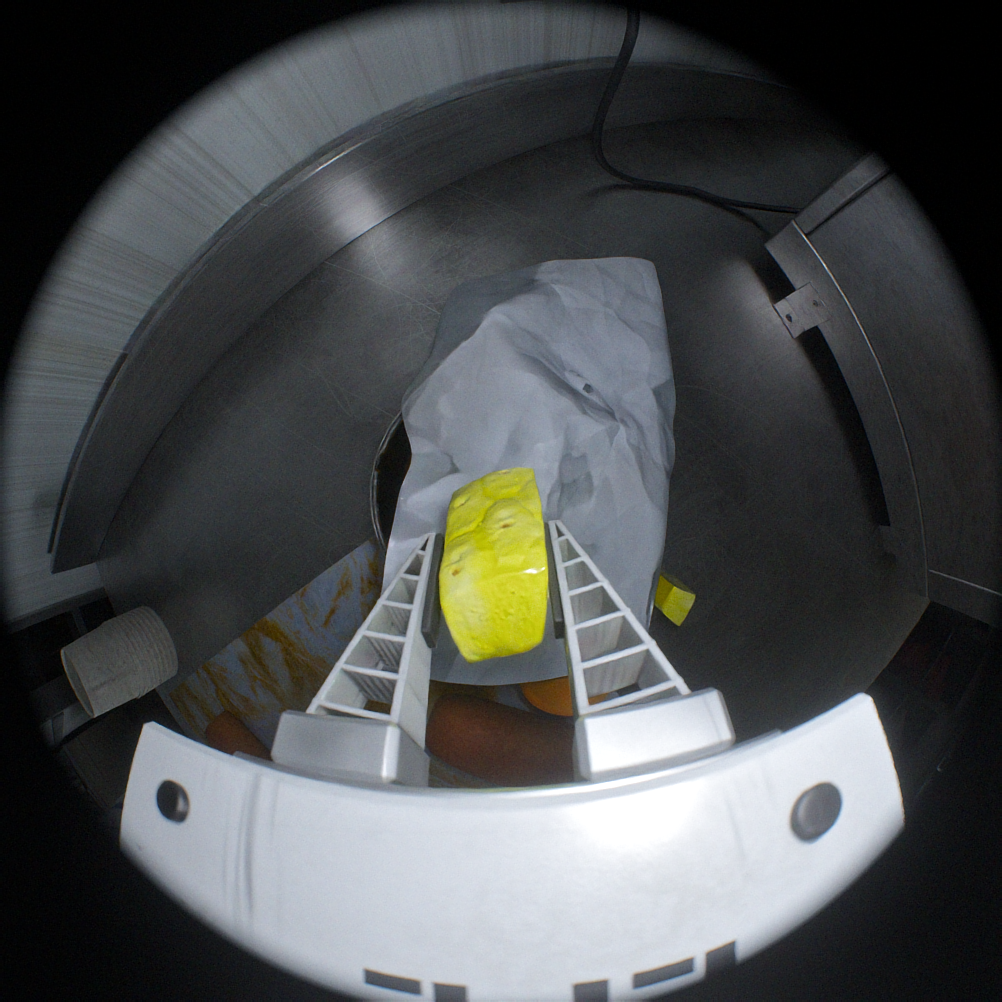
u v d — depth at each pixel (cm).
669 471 23.9
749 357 25.1
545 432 16.1
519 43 10.9
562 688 21.4
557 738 25.1
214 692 30.4
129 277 12.7
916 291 9.4
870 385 19.6
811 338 24.4
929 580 18.2
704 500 26.4
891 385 17.0
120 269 11.3
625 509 20.0
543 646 19.4
